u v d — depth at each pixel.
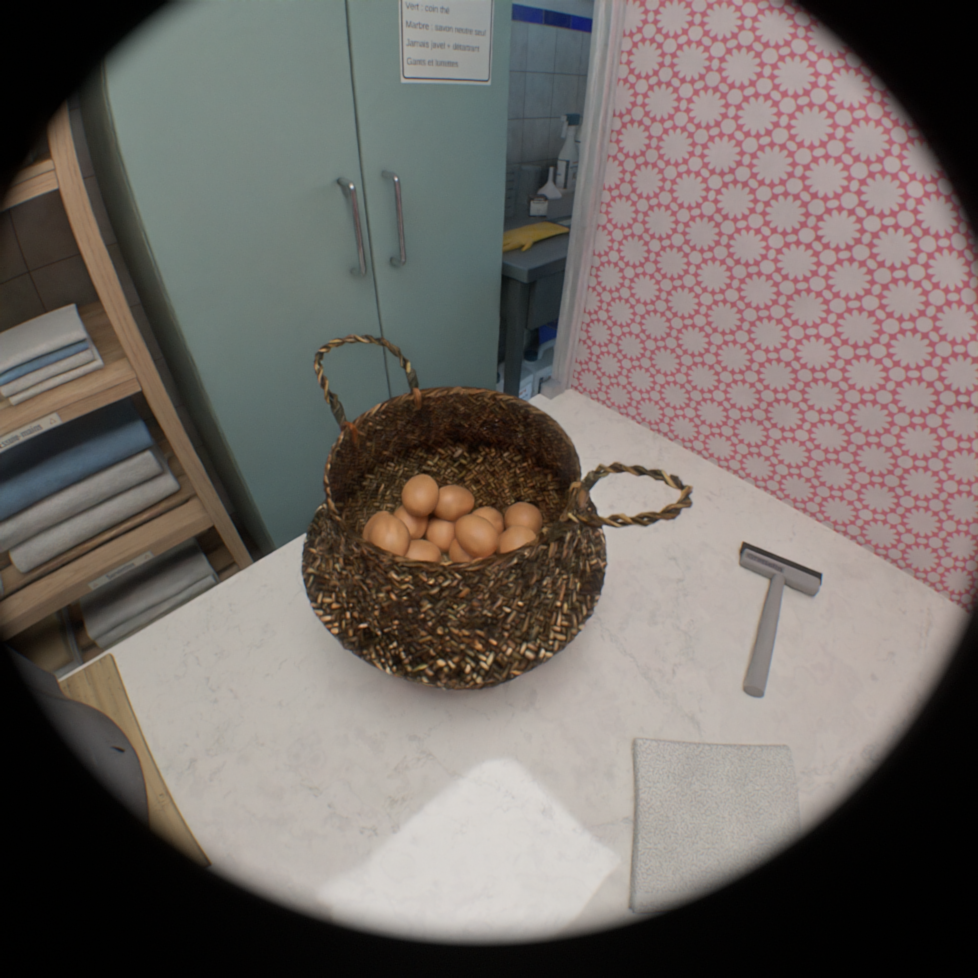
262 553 1.464
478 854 0.338
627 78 0.549
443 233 0.887
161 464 0.924
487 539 0.500
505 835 0.350
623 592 0.540
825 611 0.511
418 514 0.522
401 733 0.416
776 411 0.605
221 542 1.301
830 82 0.394
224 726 0.409
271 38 0.526
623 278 0.692
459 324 1.042
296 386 0.821
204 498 0.903
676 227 0.598
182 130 0.515
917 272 0.417
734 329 0.601
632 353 0.740
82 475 0.779
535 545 0.319
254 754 0.392
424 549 0.491
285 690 0.442
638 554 0.583
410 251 0.854
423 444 0.561
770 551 0.584
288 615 0.508
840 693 0.432
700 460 0.723
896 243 0.421
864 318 0.478
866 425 0.523
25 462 0.732
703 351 0.649
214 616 0.502
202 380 0.694
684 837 0.328
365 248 0.786
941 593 0.513
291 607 0.516
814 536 0.602
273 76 0.554
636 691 0.449
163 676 0.442
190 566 1.073
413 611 0.330
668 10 0.471
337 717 0.425
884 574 0.548
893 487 0.524
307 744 0.403
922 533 0.513
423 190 0.809
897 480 0.517
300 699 0.436
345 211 0.727
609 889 0.312
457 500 0.548
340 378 0.882
